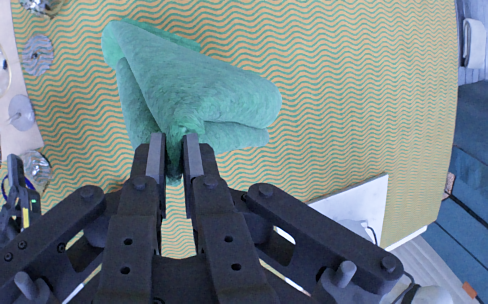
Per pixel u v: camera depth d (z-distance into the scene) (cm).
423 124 65.1
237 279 5.8
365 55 53.5
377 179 65.9
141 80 18.9
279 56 49.8
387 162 66.5
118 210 7.7
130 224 6.7
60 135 45.3
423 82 59.9
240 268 6.2
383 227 77.1
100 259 8.3
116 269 5.4
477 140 86.8
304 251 8.2
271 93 23.8
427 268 112.0
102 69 43.1
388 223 77.0
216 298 5.3
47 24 36.6
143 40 25.5
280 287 6.3
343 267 6.9
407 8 51.1
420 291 42.7
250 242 6.8
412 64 57.1
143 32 29.9
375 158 64.9
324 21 48.9
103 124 46.9
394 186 70.9
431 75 59.7
